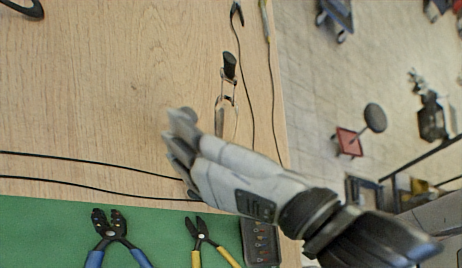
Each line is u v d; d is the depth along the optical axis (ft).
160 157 0.773
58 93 0.628
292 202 0.373
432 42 9.462
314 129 5.001
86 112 0.662
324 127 5.201
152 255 0.739
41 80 0.609
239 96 0.965
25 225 0.574
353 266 0.364
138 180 0.732
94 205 0.657
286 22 4.648
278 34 4.507
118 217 0.664
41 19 0.614
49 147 0.612
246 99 0.985
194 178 0.406
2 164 0.561
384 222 0.310
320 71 5.204
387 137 6.892
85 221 0.643
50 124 0.616
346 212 0.355
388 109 7.004
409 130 7.810
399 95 7.482
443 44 10.260
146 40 0.764
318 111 5.104
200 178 0.394
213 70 0.901
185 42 0.840
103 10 0.697
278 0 4.546
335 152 5.396
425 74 8.867
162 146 0.778
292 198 0.377
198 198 0.601
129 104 0.726
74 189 0.639
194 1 0.867
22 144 0.583
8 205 0.559
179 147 0.382
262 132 1.027
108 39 0.701
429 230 0.872
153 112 0.767
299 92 4.779
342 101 5.644
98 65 0.683
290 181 0.363
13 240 0.561
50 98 0.618
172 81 0.807
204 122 0.870
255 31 1.029
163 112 0.785
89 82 0.669
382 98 6.817
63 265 0.612
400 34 7.724
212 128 0.888
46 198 0.599
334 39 5.563
